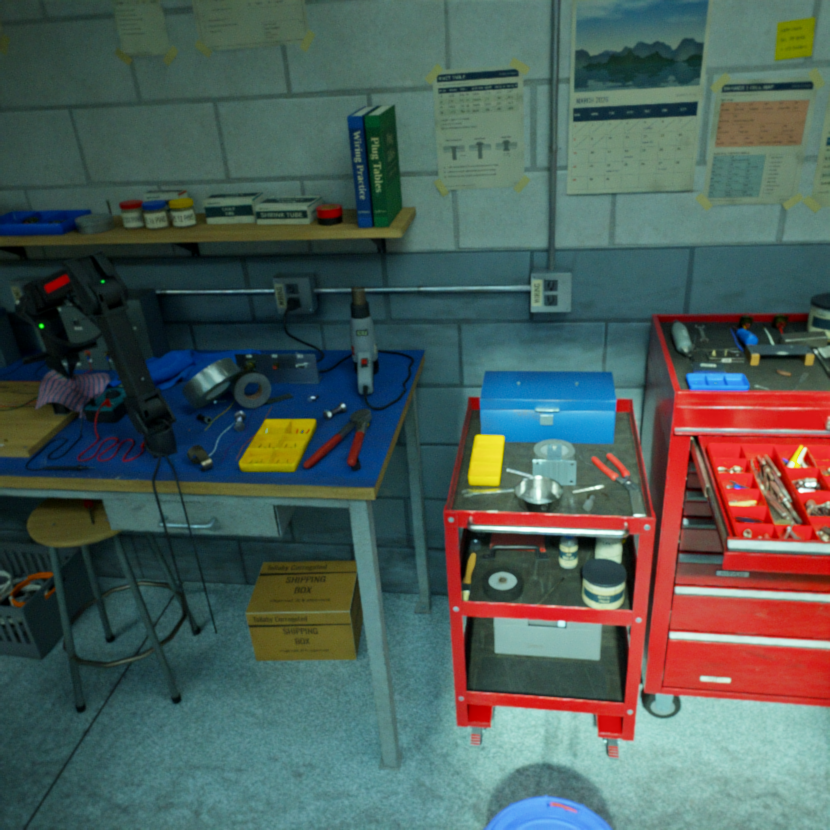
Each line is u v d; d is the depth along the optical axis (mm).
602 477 1830
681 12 1690
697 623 1885
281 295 2111
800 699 1946
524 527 1631
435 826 1891
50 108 2017
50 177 2108
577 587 1879
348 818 1925
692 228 1911
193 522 1745
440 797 1958
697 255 1941
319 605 2324
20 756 2157
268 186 2026
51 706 2308
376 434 1759
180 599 2439
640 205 1904
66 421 1902
